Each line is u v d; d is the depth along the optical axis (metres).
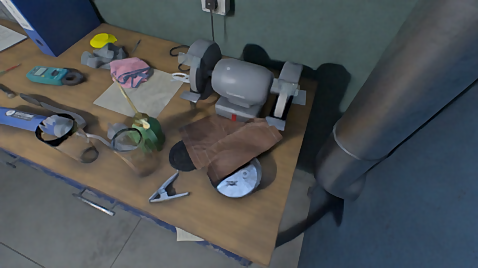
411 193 0.489
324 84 0.903
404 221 0.481
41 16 0.841
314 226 1.160
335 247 0.801
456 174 0.388
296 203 1.497
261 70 0.636
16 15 0.804
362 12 0.657
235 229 0.559
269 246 0.539
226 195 0.597
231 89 0.651
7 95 0.785
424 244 0.407
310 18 0.725
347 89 0.881
